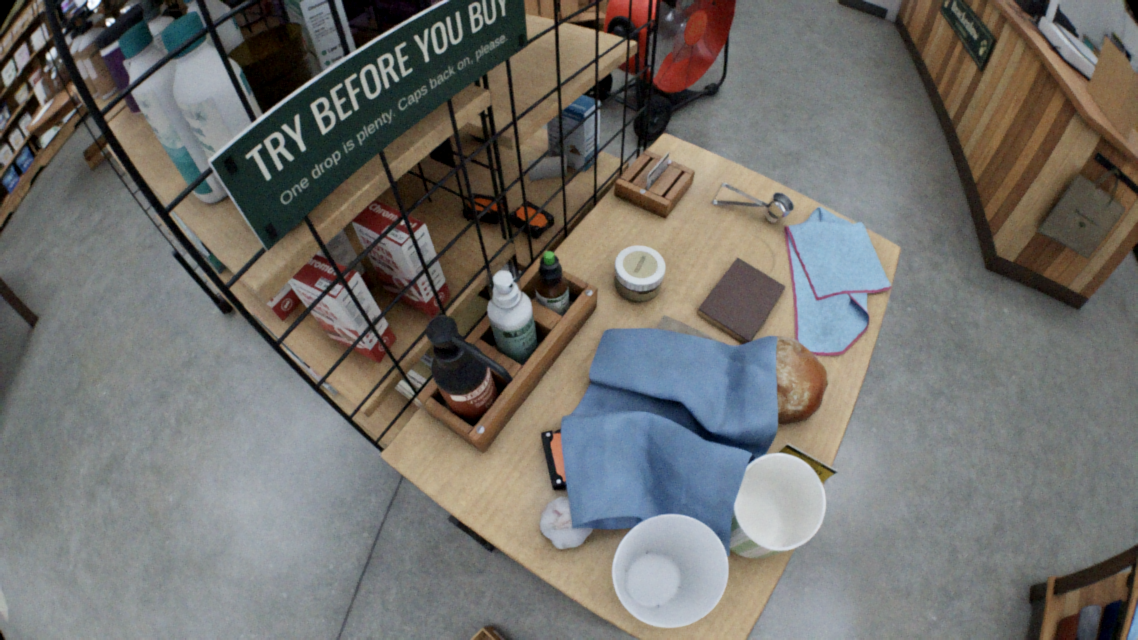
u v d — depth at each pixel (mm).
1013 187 1538
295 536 1266
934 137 2205
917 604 1101
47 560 1084
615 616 439
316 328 608
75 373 1547
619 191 707
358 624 1145
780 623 1127
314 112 284
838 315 593
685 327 581
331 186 330
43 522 1168
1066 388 1409
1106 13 1532
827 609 1133
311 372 894
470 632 1146
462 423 504
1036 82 1291
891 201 1918
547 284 555
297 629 1123
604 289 635
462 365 455
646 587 448
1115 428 1279
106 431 1412
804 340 589
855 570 1181
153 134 493
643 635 428
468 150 897
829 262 637
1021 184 1472
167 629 1063
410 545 1267
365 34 725
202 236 378
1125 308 1605
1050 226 1352
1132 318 1569
